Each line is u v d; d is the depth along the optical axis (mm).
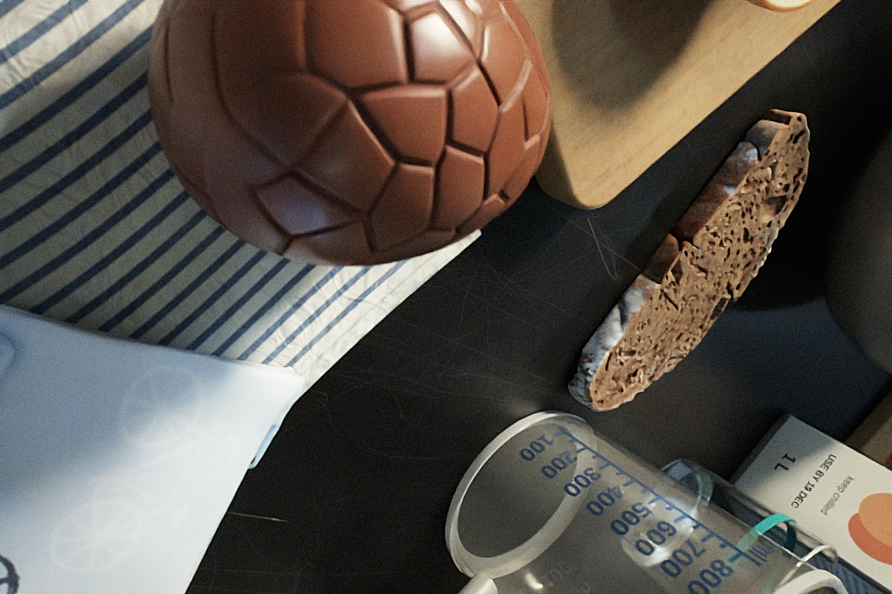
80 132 200
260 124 148
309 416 286
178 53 154
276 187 154
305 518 305
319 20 144
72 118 198
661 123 306
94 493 231
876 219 404
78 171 204
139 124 208
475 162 168
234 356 255
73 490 227
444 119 158
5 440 211
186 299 237
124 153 209
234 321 250
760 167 376
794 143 384
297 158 151
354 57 145
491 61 164
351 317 277
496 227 305
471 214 183
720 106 362
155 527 248
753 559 280
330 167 151
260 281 250
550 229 325
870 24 413
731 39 312
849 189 429
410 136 153
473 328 320
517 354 344
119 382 221
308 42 144
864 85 434
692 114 316
